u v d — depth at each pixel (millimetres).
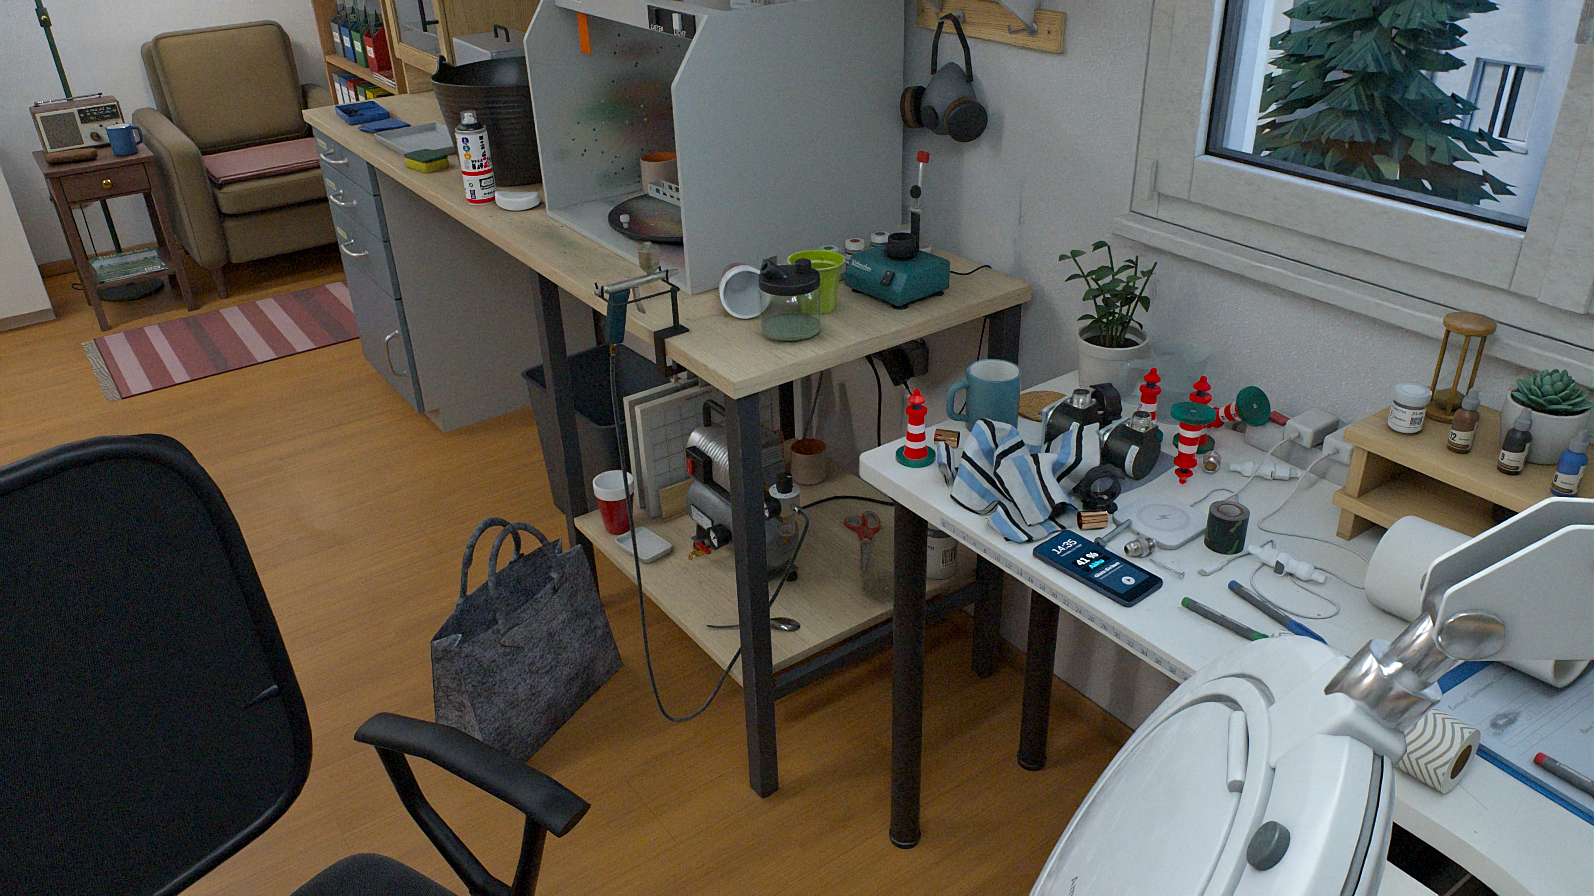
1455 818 1092
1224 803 397
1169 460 1677
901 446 1724
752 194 2029
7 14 4356
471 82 2756
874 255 2000
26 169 4574
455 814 2158
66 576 1162
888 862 2031
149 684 1246
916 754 1955
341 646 2600
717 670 2489
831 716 2355
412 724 1406
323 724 2381
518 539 2284
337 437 3463
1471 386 1432
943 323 1940
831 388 2724
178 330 4201
